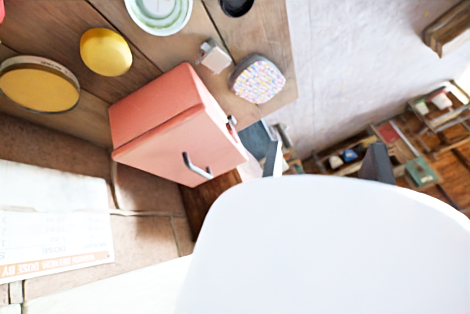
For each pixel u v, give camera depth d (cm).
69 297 13.0
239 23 40.2
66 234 39.4
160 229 64.1
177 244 67.5
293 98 69.7
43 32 31.1
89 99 43.7
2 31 29.4
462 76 349.9
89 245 42.2
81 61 36.5
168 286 20.5
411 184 376.4
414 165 371.5
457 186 360.1
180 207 79.3
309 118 290.1
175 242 67.5
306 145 384.9
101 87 42.2
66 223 40.3
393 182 6.0
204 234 5.9
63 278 36.4
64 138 49.1
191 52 42.2
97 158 55.0
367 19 167.9
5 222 32.5
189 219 78.7
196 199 79.7
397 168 359.8
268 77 52.1
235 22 39.8
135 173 65.5
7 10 27.7
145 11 32.3
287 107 244.4
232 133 50.1
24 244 33.3
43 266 34.2
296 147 375.8
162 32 34.7
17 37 30.5
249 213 5.1
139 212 58.6
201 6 35.3
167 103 41.1
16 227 33.4
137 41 36.7
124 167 62.4
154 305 18.1
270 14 40.8
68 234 39.7
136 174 65.7
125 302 16.0
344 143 445.4
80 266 39.0
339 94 259.8
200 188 80.3
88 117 47.7
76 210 43.1
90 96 43.1
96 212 46.8
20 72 32.2
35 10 28.6
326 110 286.4
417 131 377.0
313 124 312.7
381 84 274.9
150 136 39.9
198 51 42.5
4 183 34.6
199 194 79.8
